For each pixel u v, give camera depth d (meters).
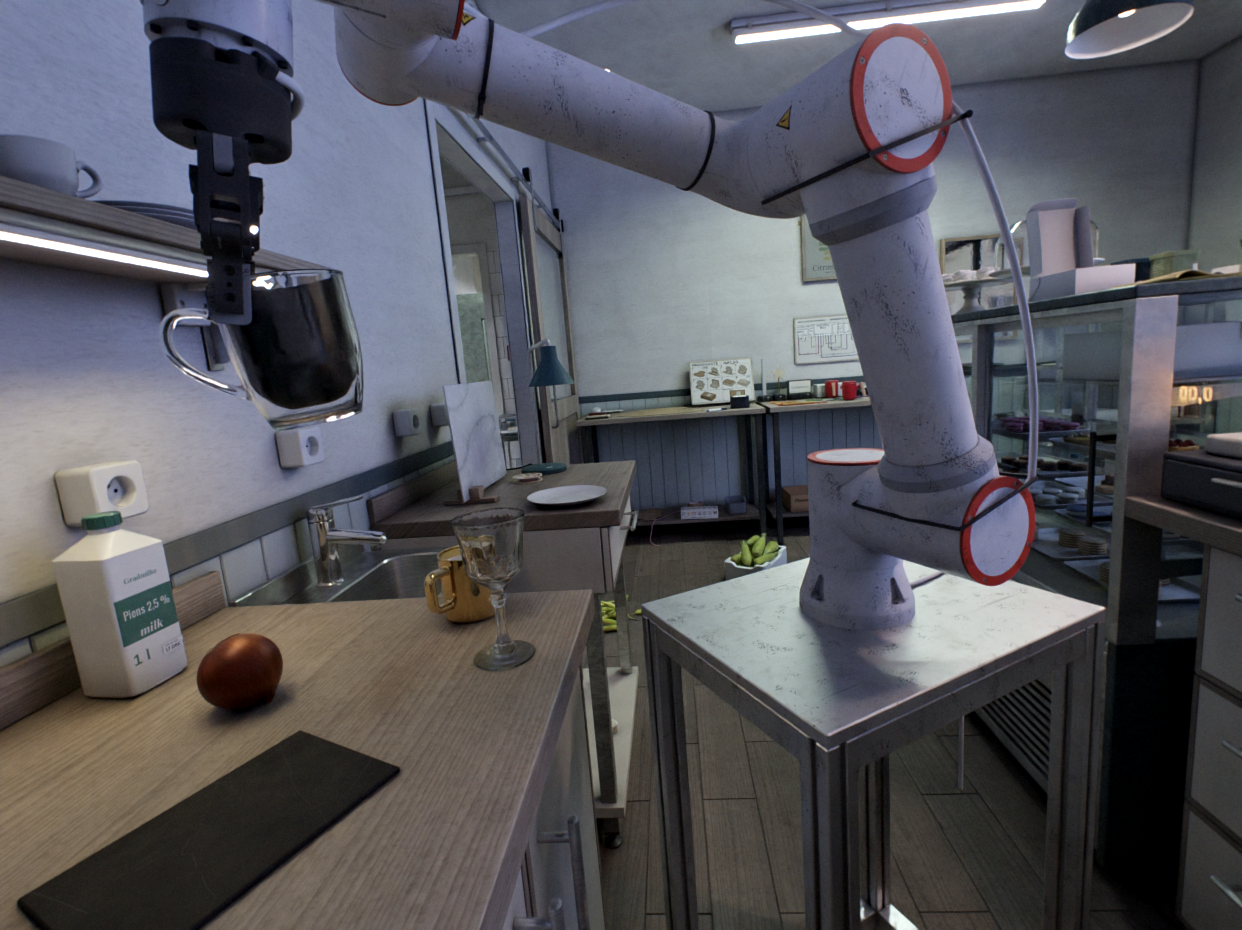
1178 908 1.115
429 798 0.466
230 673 0.593
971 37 3.224
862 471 0.727
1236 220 3.549
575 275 4.177
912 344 0.562
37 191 0.510
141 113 0.856
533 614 0.806
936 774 1.690
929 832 1.492
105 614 0.642
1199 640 1.031
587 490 1.542
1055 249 1.469
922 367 0.568
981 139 3.869
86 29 0.780
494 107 0.531
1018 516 0.621
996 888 1.327
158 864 0.415
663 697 0.866
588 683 2.078
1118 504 1.160
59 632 0.693
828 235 0.555
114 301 0.794
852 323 0.597
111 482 0.739
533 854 0.581
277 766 0.513
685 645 0.769
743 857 1.461
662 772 0.892
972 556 0.596
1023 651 0.677
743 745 1.882
